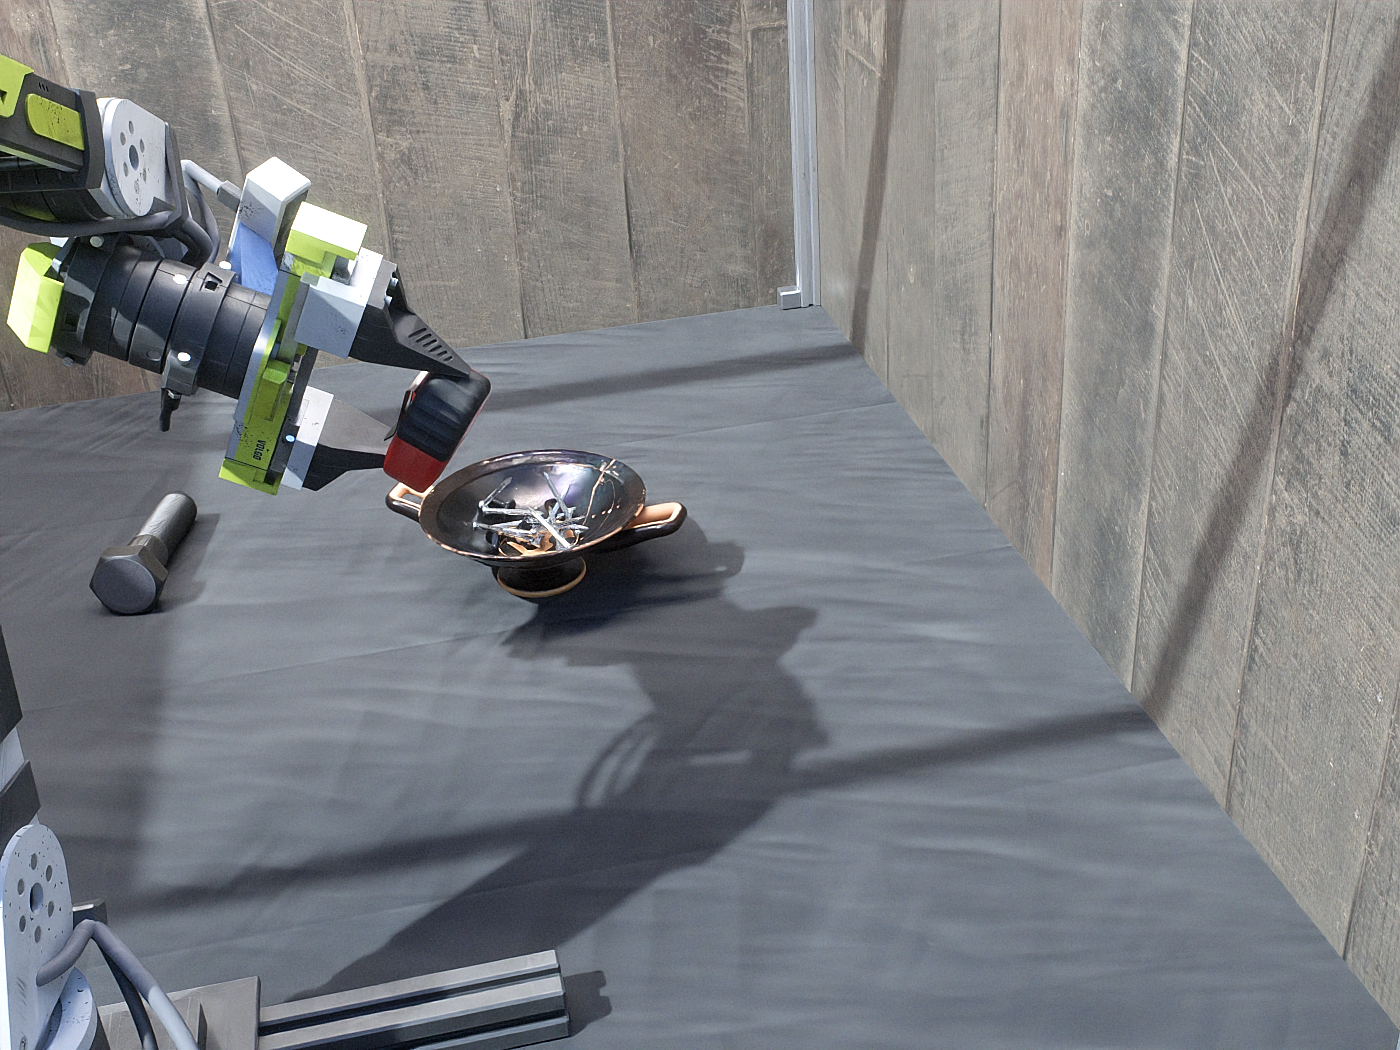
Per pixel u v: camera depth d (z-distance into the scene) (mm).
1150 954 777
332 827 900
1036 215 991
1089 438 965
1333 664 733
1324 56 665
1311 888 786
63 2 1294
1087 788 889
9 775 603
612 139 1444
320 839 892
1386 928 724
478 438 1332
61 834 910
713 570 1121
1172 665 901
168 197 794
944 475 1224
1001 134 1026
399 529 1202
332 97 1374
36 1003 604
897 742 936
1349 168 660
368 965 803
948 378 1205
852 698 977
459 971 754
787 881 838
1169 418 856
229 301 785
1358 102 647
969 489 1198
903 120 1214
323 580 1143
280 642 1074
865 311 1397
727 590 1096
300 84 1364
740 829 877
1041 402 1031
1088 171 907
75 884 871
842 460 1256
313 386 1450
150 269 777
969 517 1164
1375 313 659
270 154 1386
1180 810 868
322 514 1231
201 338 773
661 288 1522
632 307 1525
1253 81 722
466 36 1374
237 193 847
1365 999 744
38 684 1047
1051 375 1007
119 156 732
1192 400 828
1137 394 890
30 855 606
